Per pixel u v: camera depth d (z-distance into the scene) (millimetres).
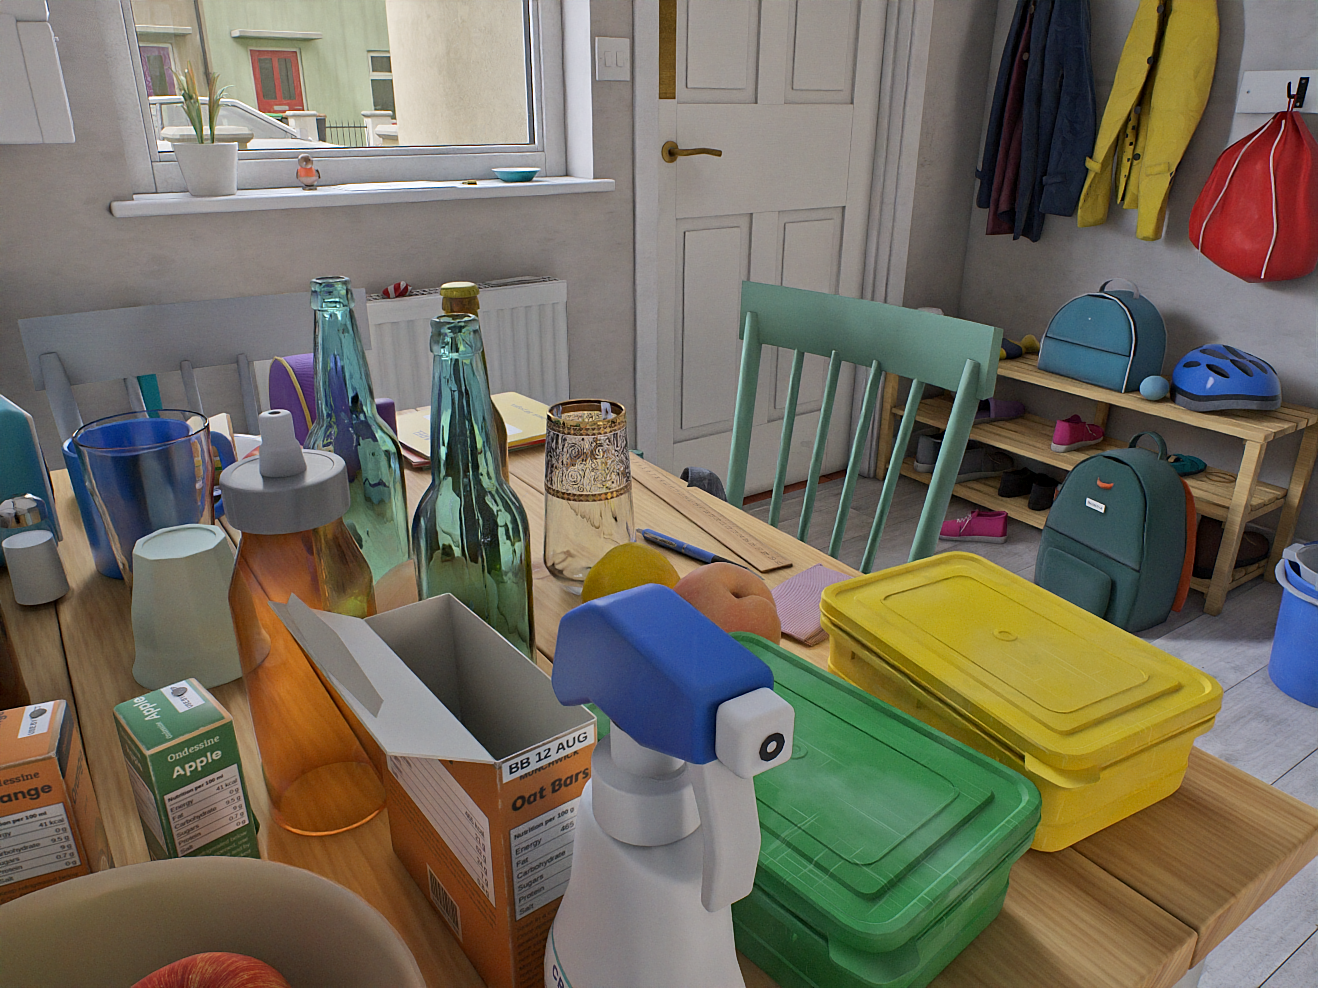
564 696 298
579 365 2290
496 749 460
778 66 2434
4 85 1153
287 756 562
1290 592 1891
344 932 354
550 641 683
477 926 406
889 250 2767
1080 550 2212
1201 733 505
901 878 386
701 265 2504
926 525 1162
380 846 494
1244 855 490
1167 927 447
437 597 459
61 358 1127
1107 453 2152
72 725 438
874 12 2554
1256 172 2139
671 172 2353
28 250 1597
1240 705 1892
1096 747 461
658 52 2127
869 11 2544
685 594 608
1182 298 2453
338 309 624
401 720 343
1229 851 493
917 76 2592
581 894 304
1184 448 2533
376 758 561
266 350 1256
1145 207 2364
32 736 410
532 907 379
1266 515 2397
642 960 279
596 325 2282
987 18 2695
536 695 408
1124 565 2111
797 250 2678
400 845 476
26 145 1550
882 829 409
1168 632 2154
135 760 422
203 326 1209
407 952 329
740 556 808
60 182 1592
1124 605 2119
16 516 695
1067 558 2211
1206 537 2240
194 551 613
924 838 404
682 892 269
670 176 2355
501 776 347
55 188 1591
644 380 2396
